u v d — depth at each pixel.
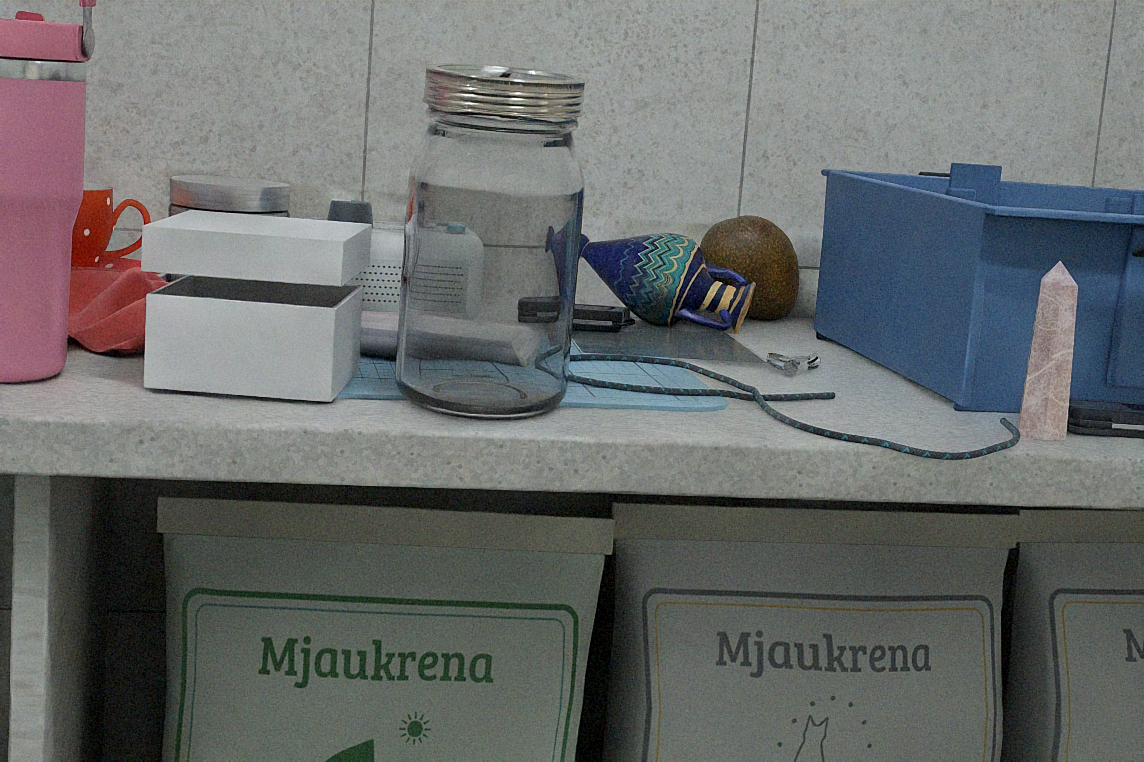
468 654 1.146
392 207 1.401
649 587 1.218
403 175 1.398
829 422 1.024
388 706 1.132
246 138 1.372
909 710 1.226
